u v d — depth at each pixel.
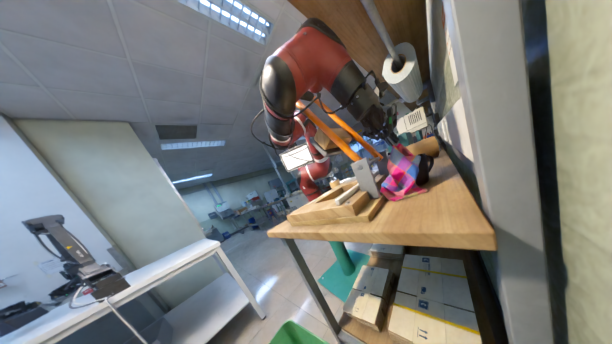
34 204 1.360
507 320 0.220
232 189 7.107
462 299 0.593
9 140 1.330
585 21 0.087
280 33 1.672
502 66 0.126
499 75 0.128
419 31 0.655
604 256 0.110
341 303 1.048
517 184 0.149
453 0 0.126
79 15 1.022
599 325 0.130
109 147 1.820
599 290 0.122
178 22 1.253
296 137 0.662
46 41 1.070
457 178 0.334
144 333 1.059
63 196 1.469
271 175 8.856
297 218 0.474
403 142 0.930
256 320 1.216
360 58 0.670
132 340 1.035
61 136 1.598
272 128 0.441
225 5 1.286
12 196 1.297
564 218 0.141
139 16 1.135
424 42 0.749
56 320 0.700
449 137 0.477
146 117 2.023
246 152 4.799
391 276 0.853
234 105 2.489
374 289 0.787
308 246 2.206
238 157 4.944
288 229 0.504
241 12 1.365
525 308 0.190
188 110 2.199
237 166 5.885
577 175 0.116
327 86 0.328
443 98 0.842
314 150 0.825
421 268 0.807
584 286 0.137
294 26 1.660
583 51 0.091
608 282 0.112
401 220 0.253
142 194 1.948
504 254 0.180
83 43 1.152
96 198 1.688
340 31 0.497
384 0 0.456
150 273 0.913
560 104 0.116
